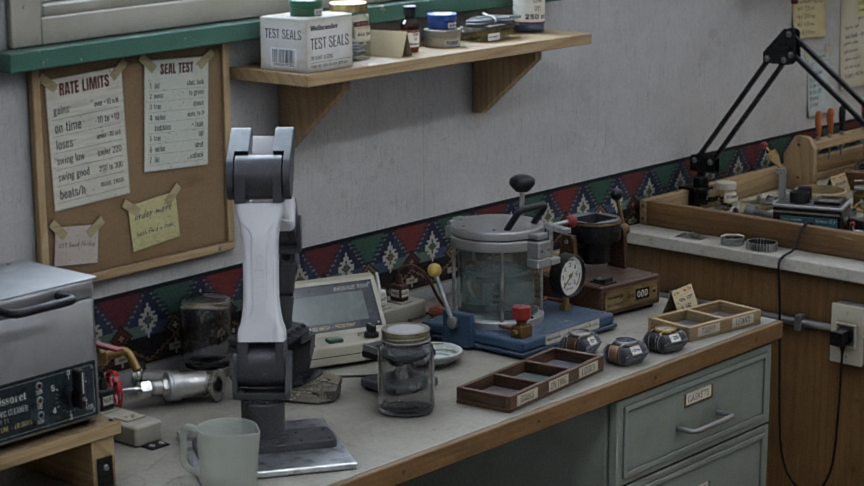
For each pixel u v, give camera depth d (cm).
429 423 296.1
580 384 315.4
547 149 389.3
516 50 347.7
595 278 355.5
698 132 429.2
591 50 394.4
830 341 376.4
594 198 404.2
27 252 295.9
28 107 290.9
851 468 388.7
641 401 323.3
